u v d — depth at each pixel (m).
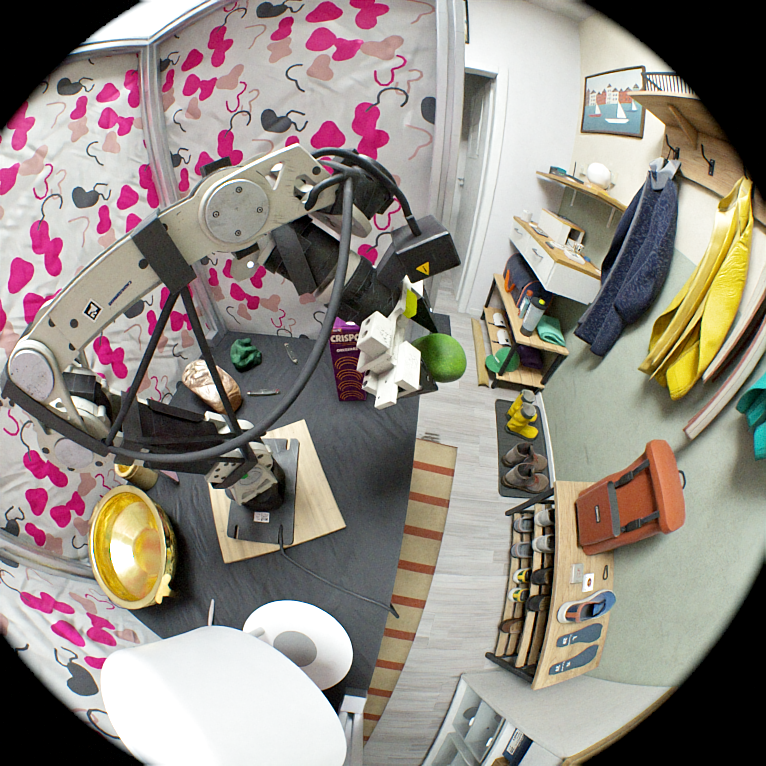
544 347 1.188
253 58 0.157
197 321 0.147
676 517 0.218
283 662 0.105
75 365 0.134
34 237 0.111
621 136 0.334
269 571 0.349
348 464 0.486
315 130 0.297
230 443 0.148
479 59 0.514
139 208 0.331
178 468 0.218
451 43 0.113
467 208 1.793
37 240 0.121
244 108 0.251
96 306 0.092
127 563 0.288
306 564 0.362
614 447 0.696
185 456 0.145
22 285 0.120
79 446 0.115
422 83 0.201
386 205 0.216
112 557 0.273
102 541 0.274
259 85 0.213
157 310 0.488
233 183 0.105
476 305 2.013
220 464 0.258
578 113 0.536
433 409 1.475
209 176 0.102
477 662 0.579
